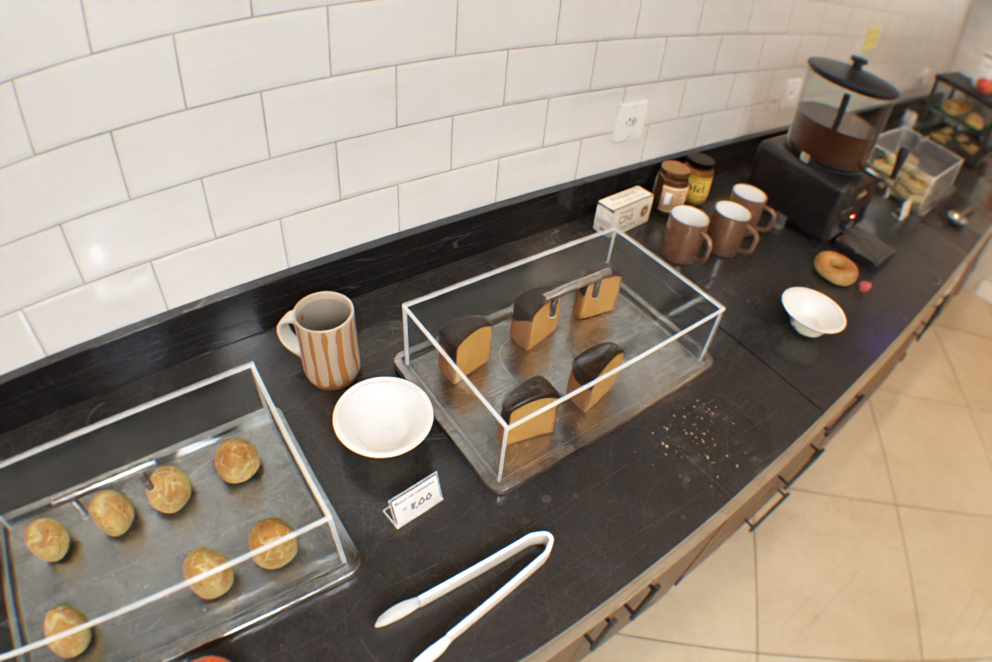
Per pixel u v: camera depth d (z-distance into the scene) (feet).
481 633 1.880
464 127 3.024
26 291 2.052
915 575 4.978
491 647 1.843
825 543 5.331
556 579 2.058
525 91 3.112
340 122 2.577
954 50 7.473
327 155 2.642
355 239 3.046
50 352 2.276
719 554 5.250
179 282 2.539
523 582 2.042
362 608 1.911
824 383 2.932
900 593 4.833
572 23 2.996
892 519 5.534
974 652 4.193
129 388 2.547
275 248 2.772
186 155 2.215
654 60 3.554
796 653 4.438
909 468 6.082
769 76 4.483
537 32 2.904
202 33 1.954
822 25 4.521
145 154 2.097
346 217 2.926
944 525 5.438
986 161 6.129
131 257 2.310
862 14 4.858
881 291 3.660
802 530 5.457
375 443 2.448
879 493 5.808
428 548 2.120
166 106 2.039
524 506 2.294
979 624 4.431
